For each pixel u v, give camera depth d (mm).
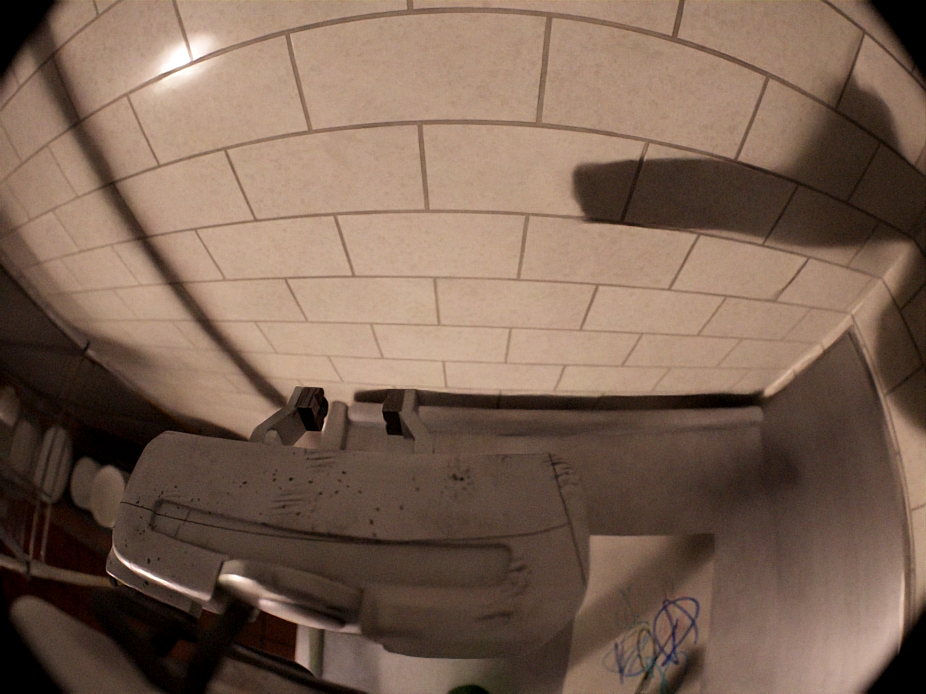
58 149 175
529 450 511
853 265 256
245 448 141
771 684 264
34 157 169
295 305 384
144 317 415
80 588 888
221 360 506
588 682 330
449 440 521
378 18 154
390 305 379
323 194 264
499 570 106
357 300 374
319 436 776
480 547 113
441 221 286
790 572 343
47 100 130
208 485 124
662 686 310
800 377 410
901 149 131
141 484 118
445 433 526
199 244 304
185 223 280
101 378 653
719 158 208
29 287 293
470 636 80
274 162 236
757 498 443
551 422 504
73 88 135
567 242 296
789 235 250
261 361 499
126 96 161
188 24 132
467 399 561
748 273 299
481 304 371
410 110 207
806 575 307
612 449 506
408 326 409
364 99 199
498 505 123
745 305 339
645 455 498
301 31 155
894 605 134
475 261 322
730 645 324
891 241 212
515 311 378
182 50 147
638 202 254
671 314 364
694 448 498
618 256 304
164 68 154
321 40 162
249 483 127
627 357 441
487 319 392
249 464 134
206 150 219
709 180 225
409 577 104
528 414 510
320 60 174
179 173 233
